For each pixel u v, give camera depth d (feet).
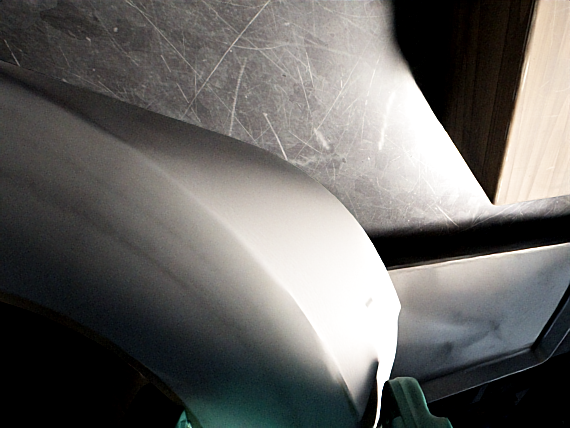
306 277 0.265
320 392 0.264
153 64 0.506
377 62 0.626
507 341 1.921
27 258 0.196
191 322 0.225
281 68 0.573
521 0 0.441
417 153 0.800
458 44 0.606
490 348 1.893
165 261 0.208
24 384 0.348
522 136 0.566
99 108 0.201
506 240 1.150
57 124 0.175
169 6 0.470
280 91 0.597
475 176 0.692
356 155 0.742
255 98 0.590
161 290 0.214
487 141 0.613
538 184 0.670
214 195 0.218
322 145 0.696
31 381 0.354
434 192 0.908
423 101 0.715
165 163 0.200
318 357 0.252
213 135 0.330
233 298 0.224
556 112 0.558
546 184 0.680
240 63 0.547
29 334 0.347
